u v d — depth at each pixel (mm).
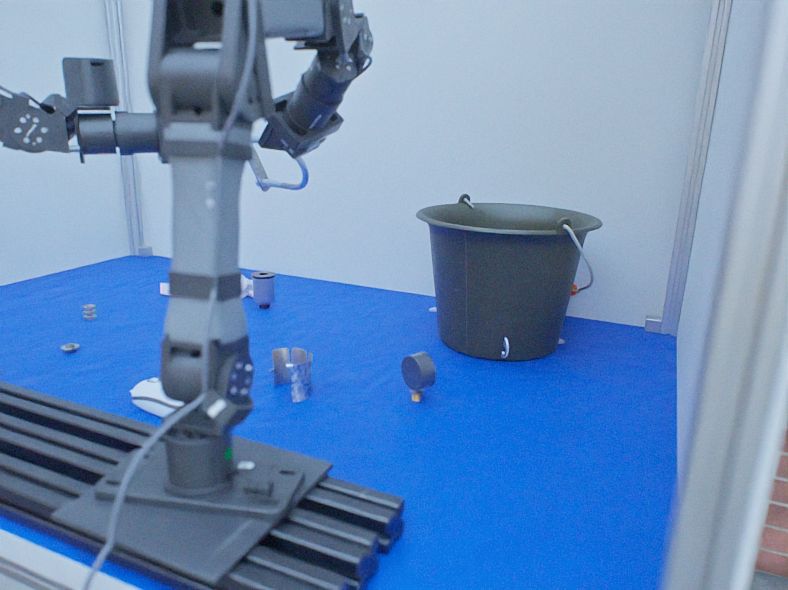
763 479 288
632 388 941
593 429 813
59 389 891
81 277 1488
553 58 1169
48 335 1102
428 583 537
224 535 522
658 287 1196
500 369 1001
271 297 1271
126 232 1709
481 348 1030
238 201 549
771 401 279
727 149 694
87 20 1508
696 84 1083
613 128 1157
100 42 1550
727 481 297
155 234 1711
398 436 783
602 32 1124
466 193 1308
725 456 299
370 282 1463
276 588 473
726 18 1016
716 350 283
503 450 756
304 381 872
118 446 690
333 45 719
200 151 507
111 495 562
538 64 1183
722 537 303
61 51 1457
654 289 1200
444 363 1020
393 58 1300
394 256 1418
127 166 1650
